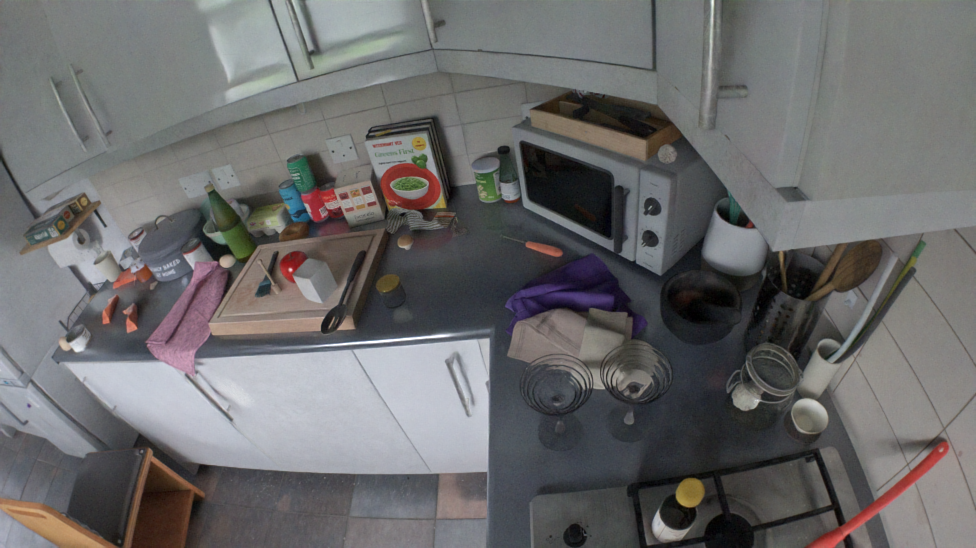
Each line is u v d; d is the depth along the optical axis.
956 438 0.326
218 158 1.307
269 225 1.335
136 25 0.700
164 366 1.093
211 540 1.452
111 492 1.184
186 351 1.008
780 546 0.475
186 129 0.911
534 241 1.101
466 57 0.762
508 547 0.573
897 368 0.461
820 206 0.277
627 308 0.873
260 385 1.121
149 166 1.313
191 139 1.254
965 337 0.327
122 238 1.543
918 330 0.417
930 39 0.176
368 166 1.288
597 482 0.626
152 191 1.385
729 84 0.324
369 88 1.171
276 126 1.241
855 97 0.215
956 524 0.288
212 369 1.083
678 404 0.698
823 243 0.299
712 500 0.554
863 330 0.517
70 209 1.355
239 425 1.300
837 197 0.267
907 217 0.276
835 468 0.531
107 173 1.320
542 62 0.647
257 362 1.047
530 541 0.575
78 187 1.361
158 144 0.932
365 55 0.816
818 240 0.298
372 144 1.182
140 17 0.691
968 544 0.252
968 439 0.303
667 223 0.821
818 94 0.236
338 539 1.437
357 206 1.264
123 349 1.061
